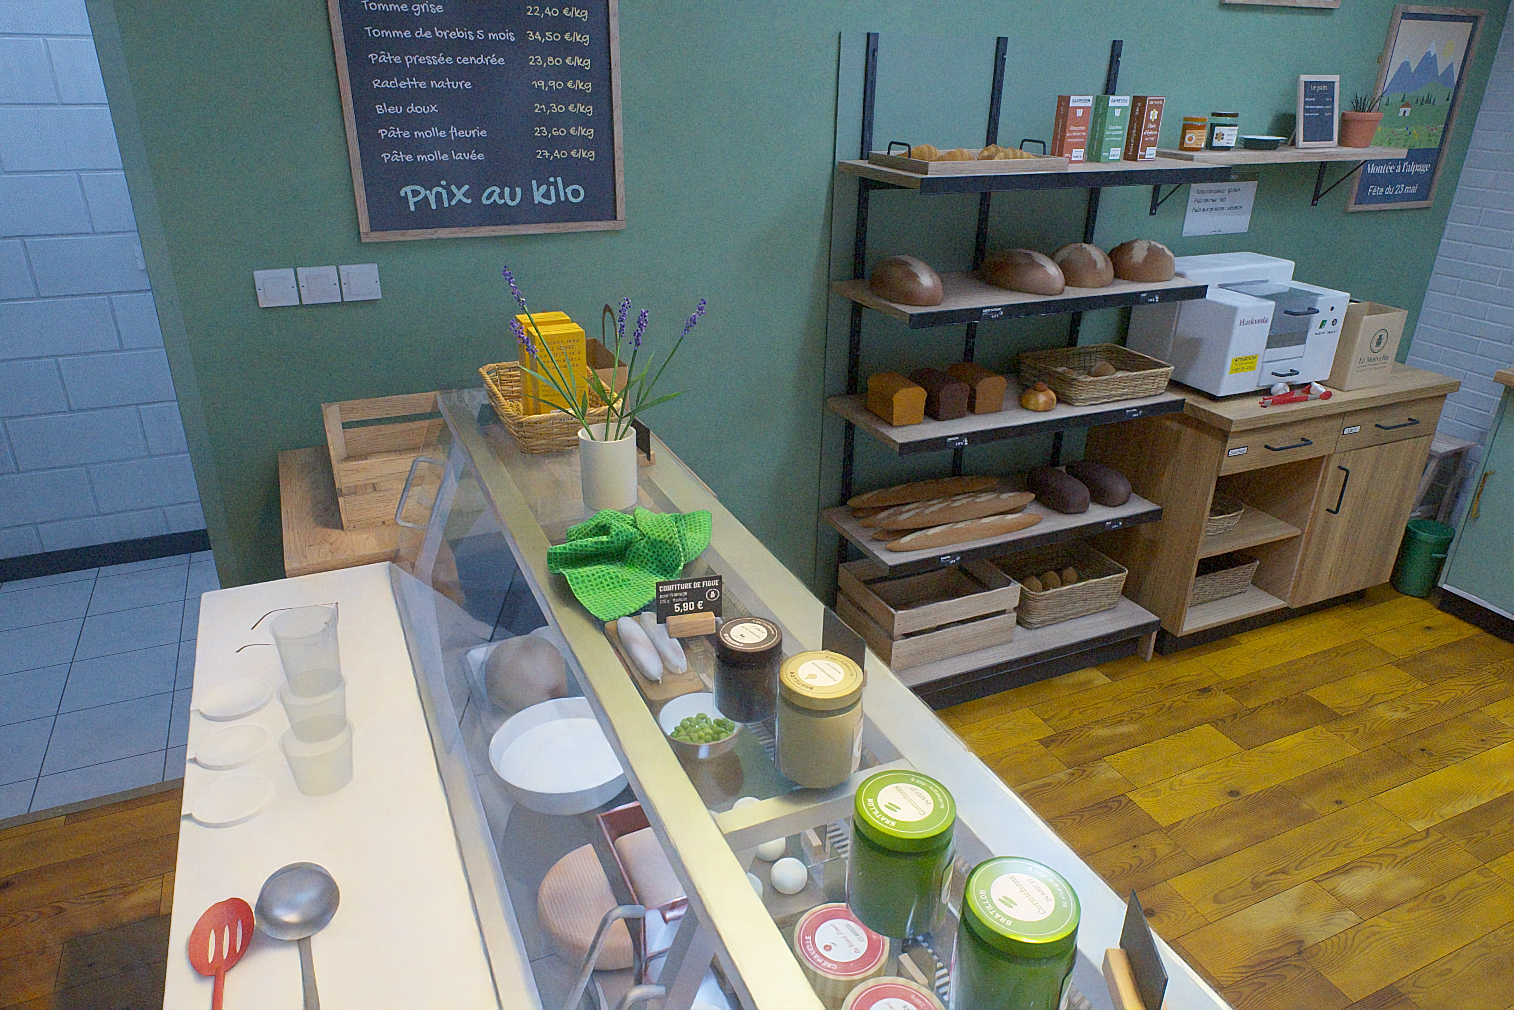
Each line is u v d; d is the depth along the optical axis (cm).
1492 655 335.5
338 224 223.6
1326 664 328.5
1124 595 342.4
